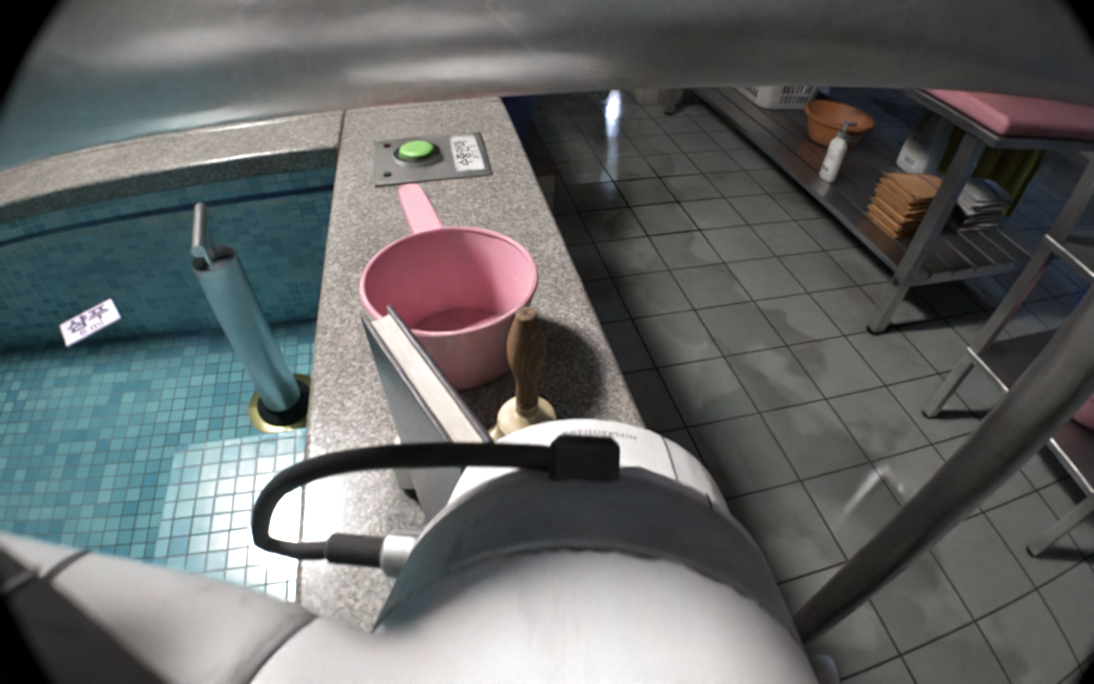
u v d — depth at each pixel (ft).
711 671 0.180
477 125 2.960
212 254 2.461
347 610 1.141
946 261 4.765
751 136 6.542
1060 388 0.860
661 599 0.209
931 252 4.857
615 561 0.226
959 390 4.583
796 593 3.302
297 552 0.407
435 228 1.681
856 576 1.492
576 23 0.249
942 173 6.311
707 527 0.275
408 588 0.256
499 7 0.234
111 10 0.191
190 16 0.203
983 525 3.633
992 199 4.989
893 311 4.855
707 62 0.287
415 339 0.813
